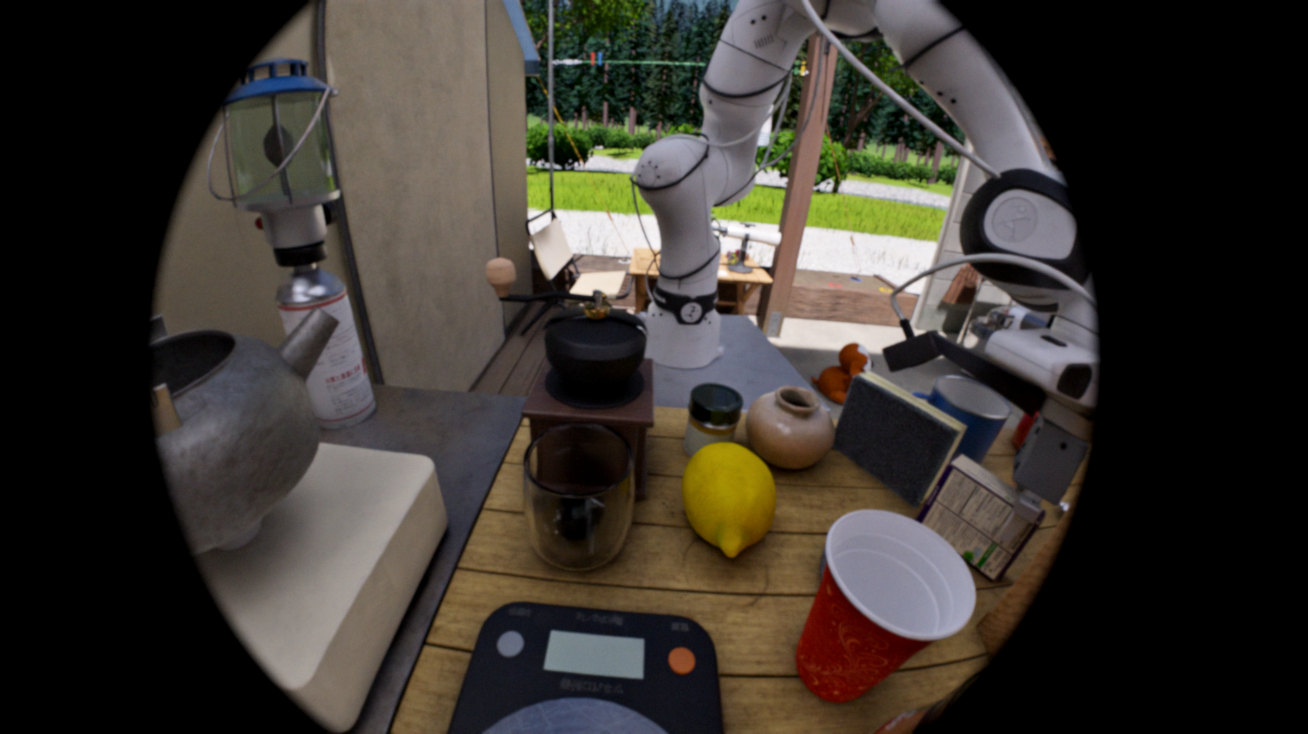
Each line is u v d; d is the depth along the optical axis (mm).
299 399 212
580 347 320
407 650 243
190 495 148
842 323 2844
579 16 12137
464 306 1699
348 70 861
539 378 380
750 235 2172
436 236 1417
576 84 48329
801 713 221
